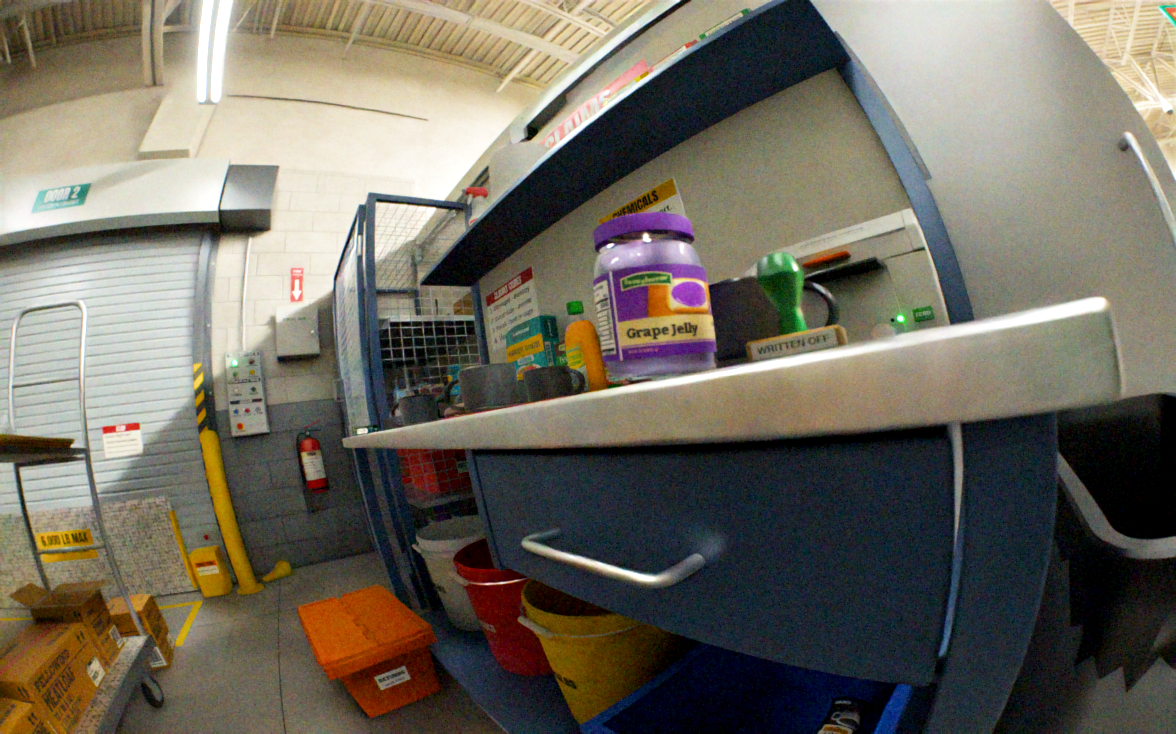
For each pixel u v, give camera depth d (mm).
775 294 231
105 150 1066
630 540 259
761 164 694
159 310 1586
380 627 925
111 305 1316
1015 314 84
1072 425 358
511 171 969
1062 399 74
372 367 1463
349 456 2448
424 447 463
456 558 941
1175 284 252
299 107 2248
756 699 613
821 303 379
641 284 243
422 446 468
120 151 1178
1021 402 84
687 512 222
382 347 2005
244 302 2031
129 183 1157
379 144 2785
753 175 712
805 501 171
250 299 2081
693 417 177
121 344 1371
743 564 197
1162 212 221
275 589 1638
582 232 1097
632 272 243
